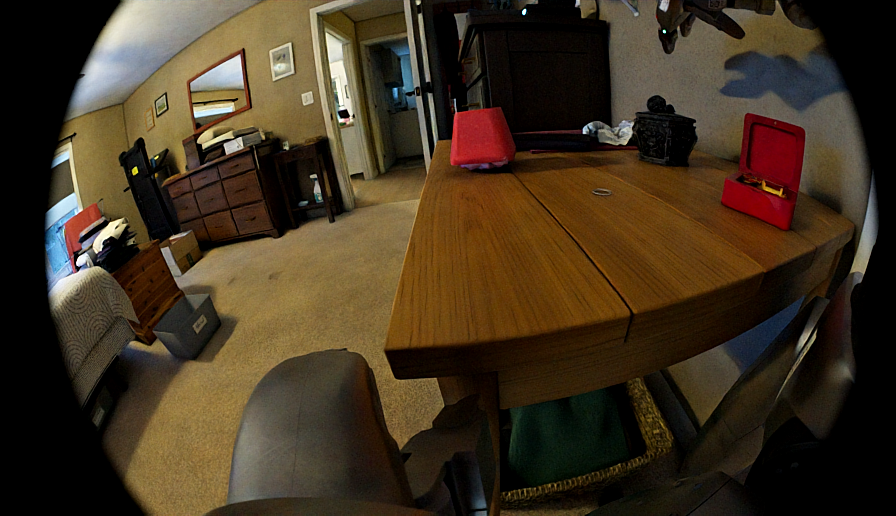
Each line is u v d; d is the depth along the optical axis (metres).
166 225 2.206
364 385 0.066
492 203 0.273
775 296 0.155
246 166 2.059
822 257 0.126
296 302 1.434
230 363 1.003
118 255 0.896
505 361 0.127
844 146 0.120
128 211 2.177
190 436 0.610
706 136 0.465
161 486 0.348
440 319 0.135
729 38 0.298
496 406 0.157
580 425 0.535
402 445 0.713
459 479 0.062
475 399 0.117
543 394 0.165
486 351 0.123
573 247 0.181
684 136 0.327
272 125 2.349
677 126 0.326
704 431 0.215
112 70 0.937
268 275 1.751
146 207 2.066
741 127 0.356
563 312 0.128
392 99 5.942
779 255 0.127
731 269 0.129
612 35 0.706
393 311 0.144
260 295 1.524
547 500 0.501
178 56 1.757
